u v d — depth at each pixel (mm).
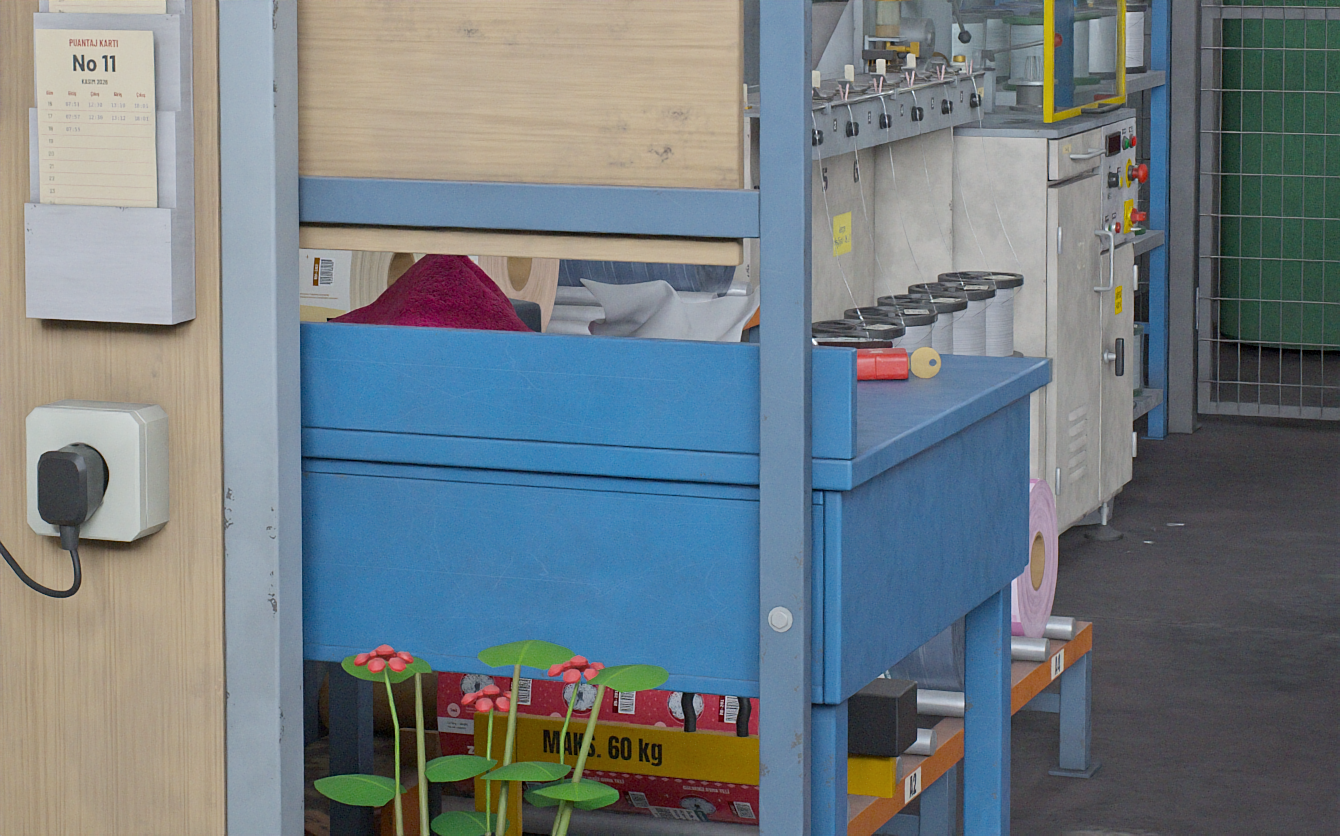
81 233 2350
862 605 2341
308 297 4282
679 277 5360
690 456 2317
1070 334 6870
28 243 2365
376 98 2379
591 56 2321
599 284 2688
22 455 2418
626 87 2314
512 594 2381
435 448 2383
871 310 6206
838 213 6655
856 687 2334
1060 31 7688
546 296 4837
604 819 4254
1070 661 5358
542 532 2370
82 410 2352
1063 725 5467
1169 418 8711
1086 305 6983
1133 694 5986
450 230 2366
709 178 2297
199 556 2374
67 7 2361
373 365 2395
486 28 2347
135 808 2405
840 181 6662
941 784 4755
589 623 2363
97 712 2411
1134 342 8499
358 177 2377
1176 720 5803
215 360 2359
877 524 2368
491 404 2366
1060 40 7160
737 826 4202
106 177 2342
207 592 2374
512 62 2342
